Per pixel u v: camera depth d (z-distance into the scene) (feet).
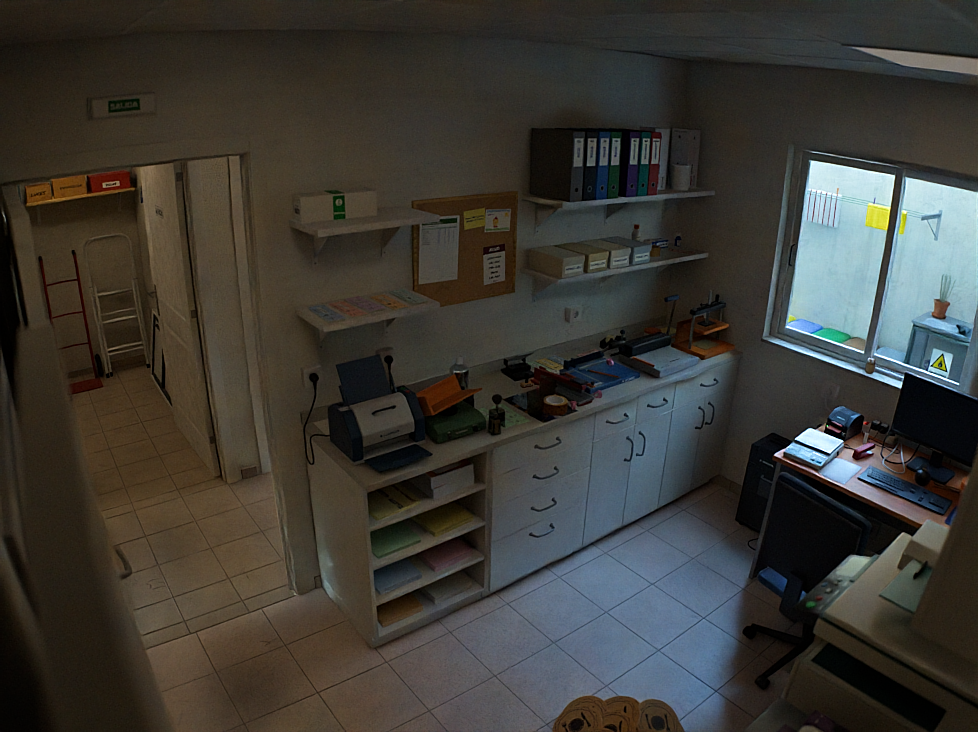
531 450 9.894
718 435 13.164
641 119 11.792
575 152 9.841
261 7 5.544
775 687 8.723
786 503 7.960
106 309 18.311
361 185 9.018
